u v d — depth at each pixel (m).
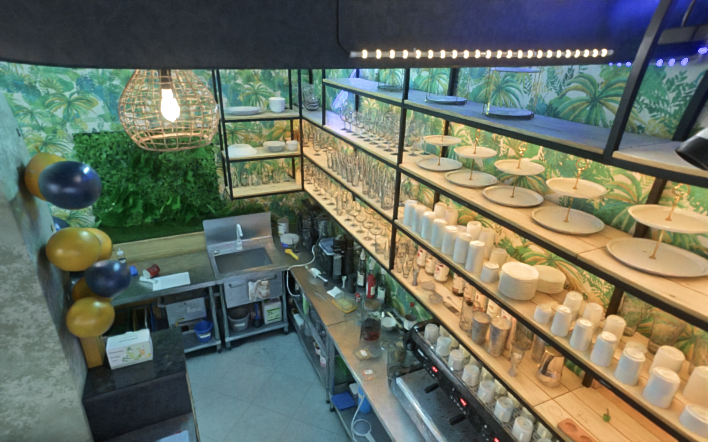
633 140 1.358
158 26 0.712
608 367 1.398
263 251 4.340
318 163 3.574
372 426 3.122
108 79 3.595
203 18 0.735
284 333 4.320
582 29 1.102
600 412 1.671
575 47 1.117
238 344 4.184
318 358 3.756
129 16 0.692
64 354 1.901
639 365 1.298
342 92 3.668
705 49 1.298
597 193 1.511
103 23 0.682
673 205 1.273
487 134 2.125
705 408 1.212
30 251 1.698
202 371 3.844
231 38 0.765
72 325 1.852
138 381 2.149
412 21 0.898
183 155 4.058
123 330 4.051
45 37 0.664
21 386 1.881
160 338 2.451
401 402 2.407
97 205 3.905
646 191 1.475
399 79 2.795
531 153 1.893
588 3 1.076
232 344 4.182
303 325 4.133
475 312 2.013
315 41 0.829
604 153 1.248
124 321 4.169
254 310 4.250
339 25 0.831
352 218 3.377
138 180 3.993
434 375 2.125
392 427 2.349
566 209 1.699
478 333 1.983
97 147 3.727
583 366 1.434
